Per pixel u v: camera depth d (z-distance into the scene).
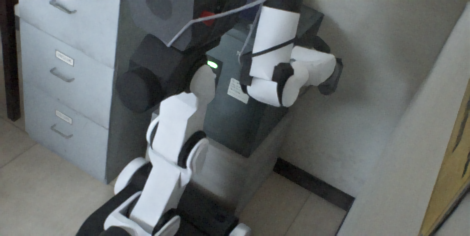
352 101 2.206
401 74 2.039
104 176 2.251
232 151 2.077
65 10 1.803
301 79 1.344
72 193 2.237
